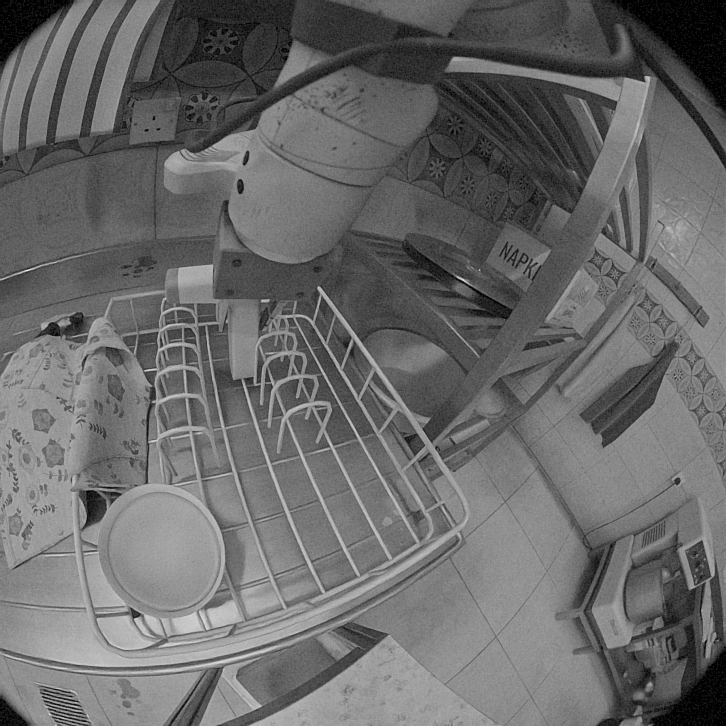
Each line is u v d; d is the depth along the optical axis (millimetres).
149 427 273
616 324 1030
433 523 294
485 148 527
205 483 255
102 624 105
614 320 1034
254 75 248
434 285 496
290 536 245
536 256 594
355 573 233
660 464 804
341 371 411
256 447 305
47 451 172
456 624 820
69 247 305
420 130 75
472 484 1419
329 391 401
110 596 131
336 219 116
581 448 1376
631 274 509
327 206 105
